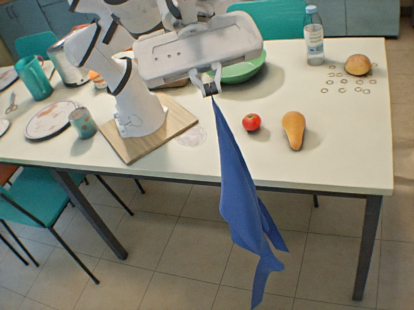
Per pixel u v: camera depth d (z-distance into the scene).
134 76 1.087
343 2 2.496
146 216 1.969
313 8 1.132
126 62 1.075
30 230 2.113
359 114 1.036
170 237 1.828
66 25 3.301
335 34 2.705
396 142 1.885
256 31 0.560
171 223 1.892
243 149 1.055
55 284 1.780
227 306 1.490
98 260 1.831
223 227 1.792
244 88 1.274
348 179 0.882
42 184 1.653
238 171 0.636
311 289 1.447
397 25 2.468
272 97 1.197
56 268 1.855
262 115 1.143
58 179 1.382
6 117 1.621
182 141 1.149
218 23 0.566
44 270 1.863
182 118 1.217
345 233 1.590
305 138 1.023
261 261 0.821
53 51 1.530
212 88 0.559
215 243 1.736
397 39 2.598
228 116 1.183
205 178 1.031
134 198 2.090
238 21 0.567
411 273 1.365
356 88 1.124
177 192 2.040
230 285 1.558
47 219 1.474
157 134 1.189
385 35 2.607
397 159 1.802
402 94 2.144
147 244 1.831
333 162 0.933
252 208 0.693
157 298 1.596
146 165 1.112
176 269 1.684
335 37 2.773
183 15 0.544
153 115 1.189
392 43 2.574
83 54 0.980
